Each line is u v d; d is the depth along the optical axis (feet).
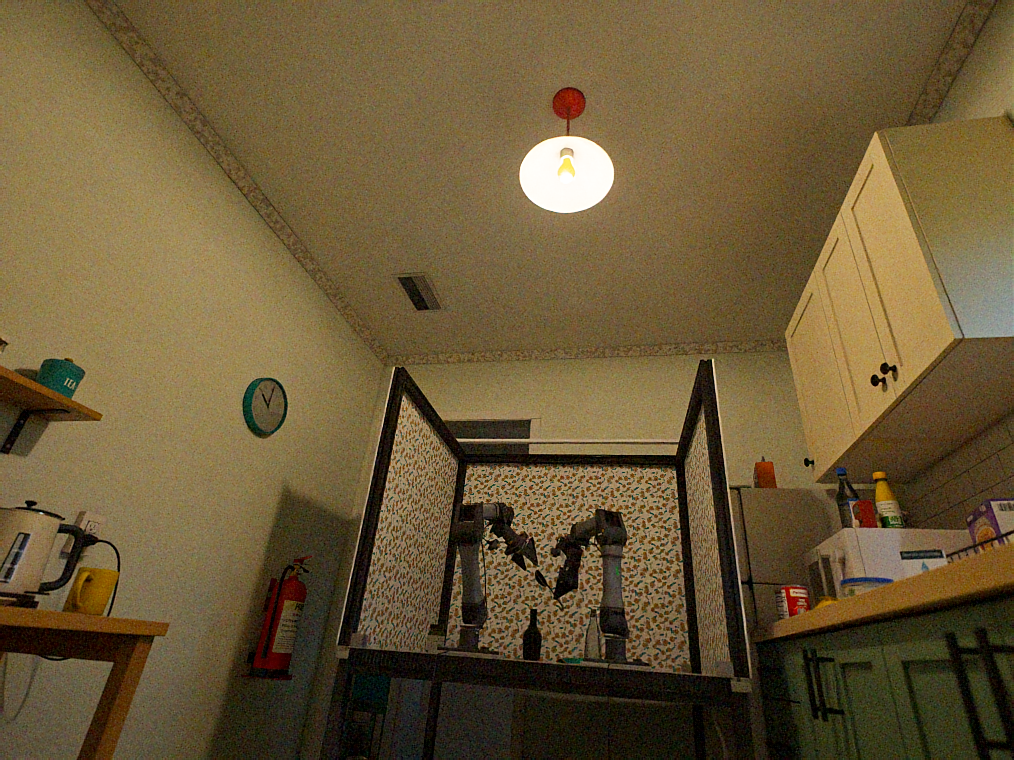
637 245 8.056
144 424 5.843
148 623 3.995
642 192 7.157
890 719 2.946
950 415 4.854
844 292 5.741
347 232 8.256
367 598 5.984
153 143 6.061
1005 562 1.907
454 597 8.542
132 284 5.749
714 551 6.199
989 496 5.049
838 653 3.666
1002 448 4.858
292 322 8.510
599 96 5.997
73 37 5.201
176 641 6.170
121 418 5.578
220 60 5.938
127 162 5.733
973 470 5.271
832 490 6.866
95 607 3.867
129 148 5.762
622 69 5.708
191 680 6.362
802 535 6.681
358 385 10.555
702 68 5.639
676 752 7.450
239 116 6.558
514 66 5.763
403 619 6.969
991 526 4.314
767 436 9.326
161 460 6.042
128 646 3.956
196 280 6.615
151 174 6.023
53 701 4.845
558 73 5.797
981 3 4.843
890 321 4.771
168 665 6.054
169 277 6.222
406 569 7.100
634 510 8.714
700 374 6.157
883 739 3.093
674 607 7.932
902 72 5.529
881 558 4.916
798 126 6.148
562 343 10.667
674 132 6.329
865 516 5.252
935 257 4.143
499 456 9.446
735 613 4.888
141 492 5.782
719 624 5.977
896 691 2.869
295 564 7.887
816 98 5.839
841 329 5.849
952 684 2.407
